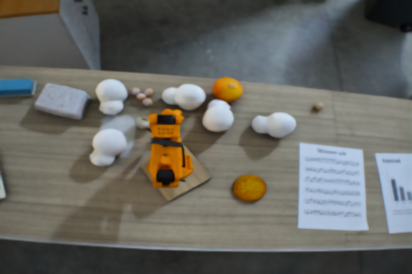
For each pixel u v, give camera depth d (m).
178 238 0.674
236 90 0.774
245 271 1.476
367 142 0.833
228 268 1.473
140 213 0.685
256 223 0.709
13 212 0.648
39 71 0.791
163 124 0.525
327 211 0.740
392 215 0.756
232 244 0.684
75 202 0.676
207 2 2.145
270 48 2.043
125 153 0.735
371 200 0.767
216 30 2.046
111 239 0.655
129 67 1.846
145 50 1.909
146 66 1.863
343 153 0.808
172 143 0.527
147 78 0.822
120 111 0.775
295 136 0.810
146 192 0.706
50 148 0.716
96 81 0.800
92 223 0.663
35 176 0.685
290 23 2.166
